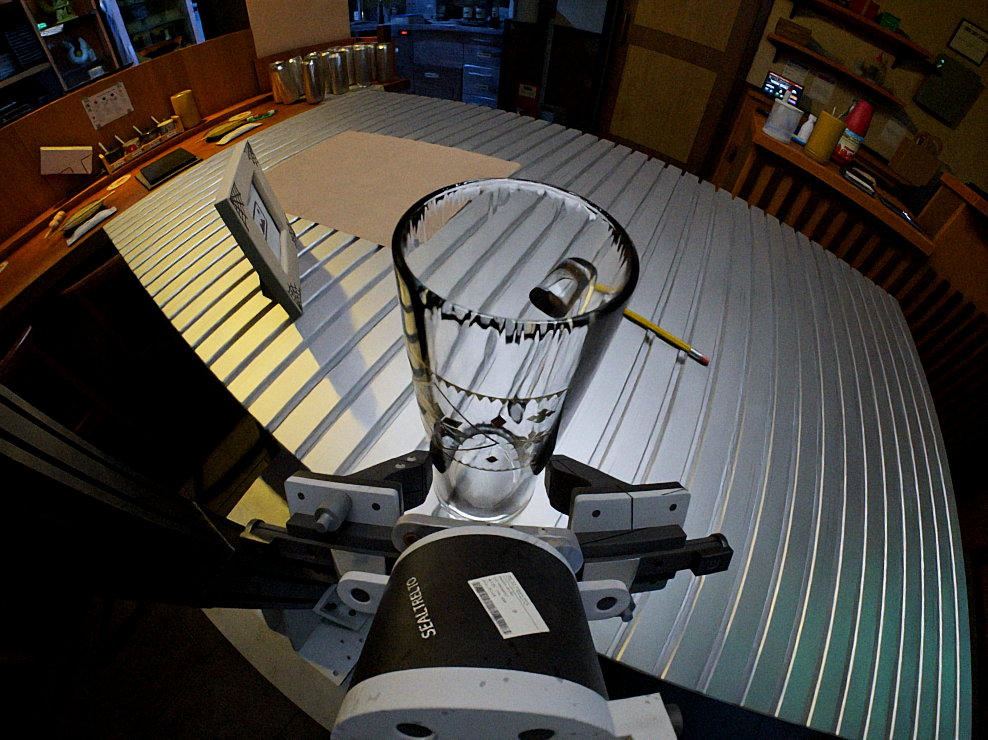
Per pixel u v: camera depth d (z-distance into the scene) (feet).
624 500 0.374
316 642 1.323
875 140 4.267
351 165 1.722
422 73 7.419
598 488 0.401
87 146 2.103
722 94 5.956
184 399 3.642
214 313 1.068
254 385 0.921
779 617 0.617
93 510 0.326
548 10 6.332
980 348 1.733
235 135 2.763
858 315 1.382
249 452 3.391
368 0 7.914
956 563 0.612
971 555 2.268
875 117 3.998
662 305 1.282
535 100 6.986
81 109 1.866
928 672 0.431
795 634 0.593
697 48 5.522
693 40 5.430
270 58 3.356
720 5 4.551
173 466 3.129
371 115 2.270
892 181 4.076
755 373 1.078
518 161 1.815
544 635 0.184
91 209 2.038
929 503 0.765
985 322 1.610
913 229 1.736
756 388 1.040
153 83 2.389
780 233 1.745
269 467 1.865
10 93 2.875
